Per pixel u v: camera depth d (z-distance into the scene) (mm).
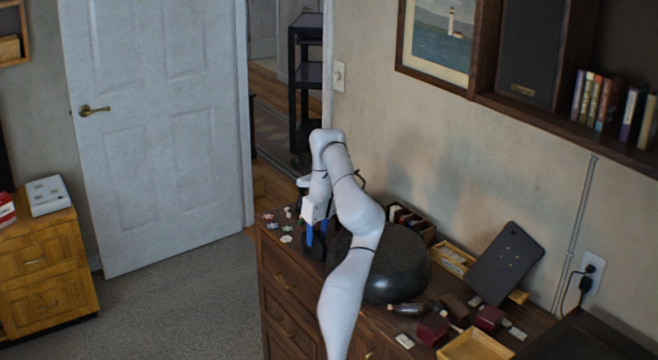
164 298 2721
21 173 2455
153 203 2842
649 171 885
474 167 1612
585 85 1025
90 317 2528
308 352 1842
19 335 2255
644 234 1178
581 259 1356
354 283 1168
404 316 1467
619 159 934
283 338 1993
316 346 1779
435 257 1691
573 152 1306
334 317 1125
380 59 1849
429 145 1755
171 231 2975
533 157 1418
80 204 2720
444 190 1747
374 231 1261
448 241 1790
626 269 1241
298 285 1779
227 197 3140
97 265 2894
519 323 1434
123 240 2796
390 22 1758
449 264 1644
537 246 1457
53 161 2544
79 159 2502
